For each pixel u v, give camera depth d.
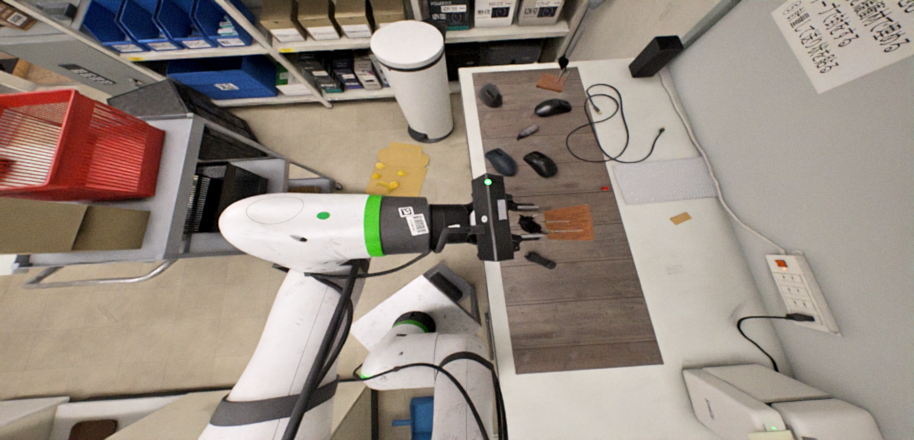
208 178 0.951
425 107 1.194
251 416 0.174
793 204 0.453
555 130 0.632
